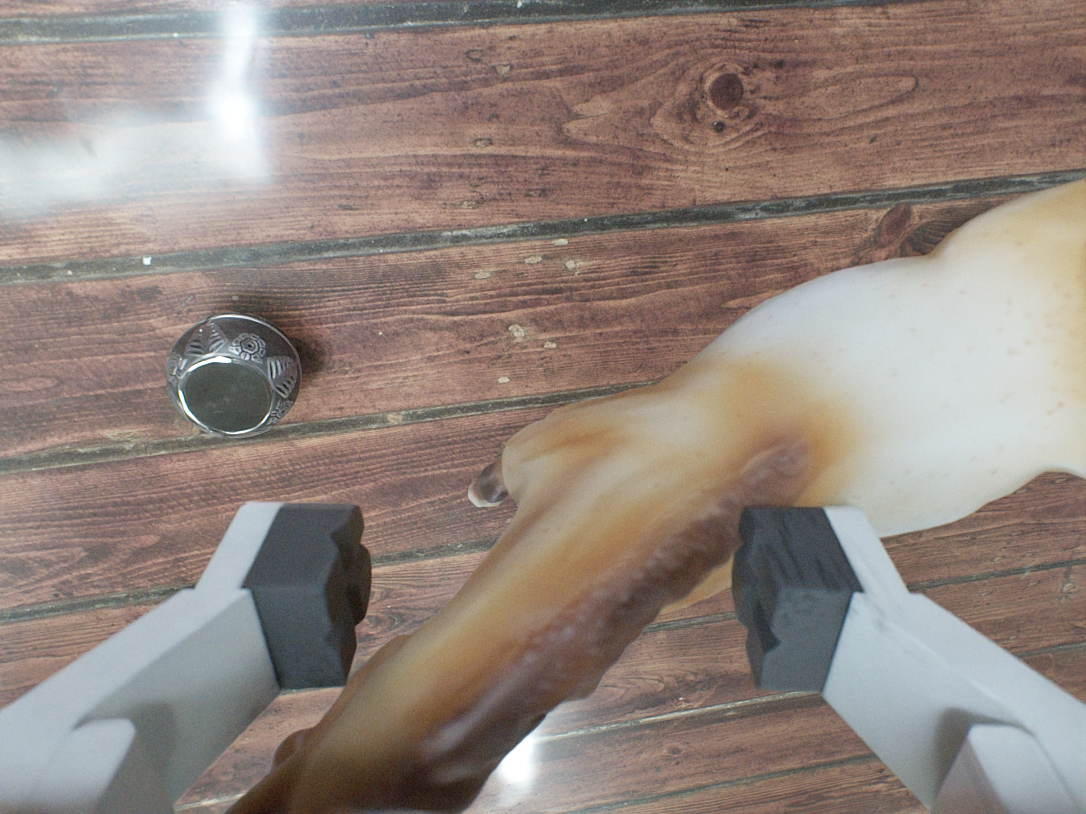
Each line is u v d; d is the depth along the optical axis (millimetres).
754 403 117
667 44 368
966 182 430
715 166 401
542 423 140
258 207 371
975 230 120
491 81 362
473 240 397
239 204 369
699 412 116
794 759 670
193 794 560
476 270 405
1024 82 408
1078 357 111
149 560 458
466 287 409
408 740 85
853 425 116
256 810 88
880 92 397
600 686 581
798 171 410
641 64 370
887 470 119
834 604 84
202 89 343
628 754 627
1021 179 435
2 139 340
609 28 360
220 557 87
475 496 207
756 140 398
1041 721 68
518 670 86
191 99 344
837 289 128
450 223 391
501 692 85
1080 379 112
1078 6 394
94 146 347
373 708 88
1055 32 398
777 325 129
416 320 413
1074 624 643
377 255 392
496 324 422
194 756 83
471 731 83
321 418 432
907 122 407
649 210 406
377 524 474
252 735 542
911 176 423
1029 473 120
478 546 496
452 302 412
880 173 419
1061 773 64
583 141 383
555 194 393
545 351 436
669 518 100
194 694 80
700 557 100
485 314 418
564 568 96
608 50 364
